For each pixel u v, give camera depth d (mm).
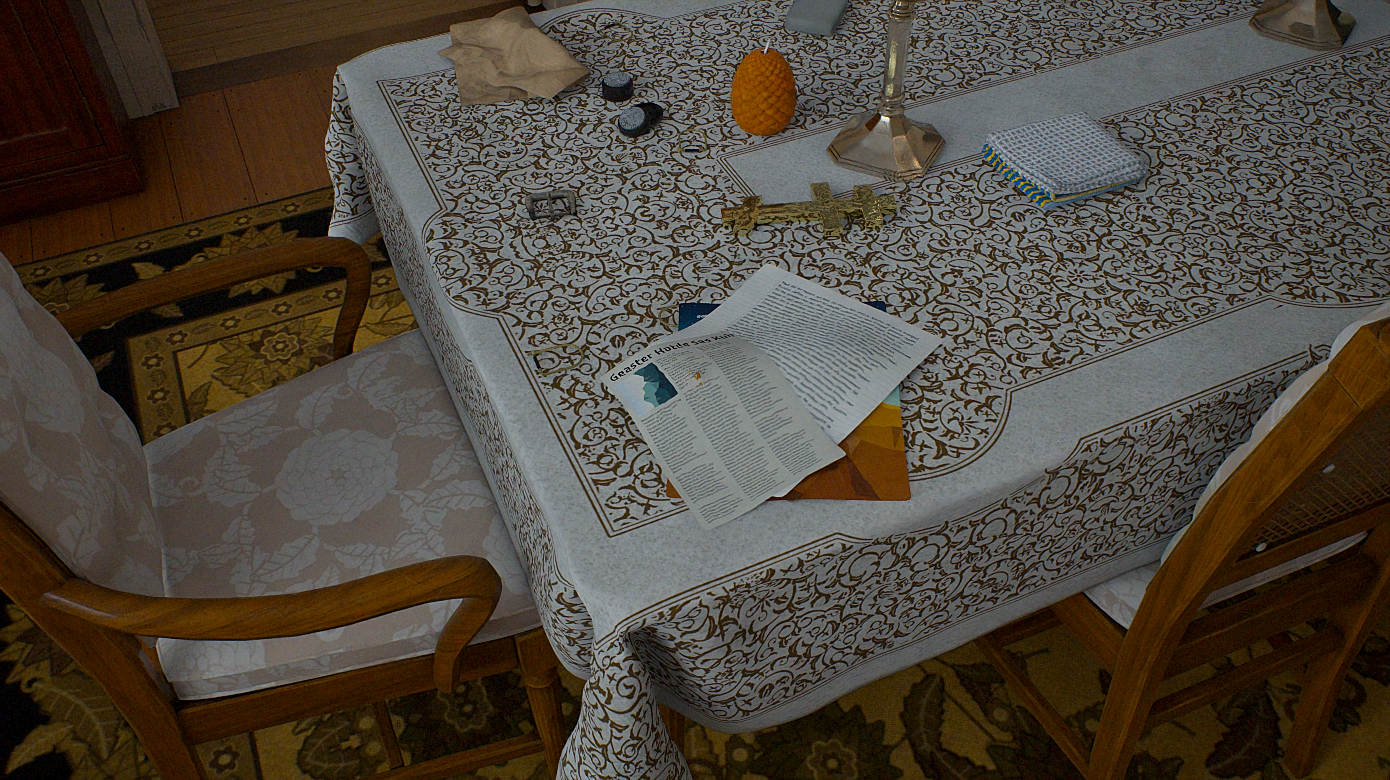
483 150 1441
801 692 1137
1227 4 1682
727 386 1094
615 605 958
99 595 1082
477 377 1218
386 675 1320
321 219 2607
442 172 1406
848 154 1397
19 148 2537
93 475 1163
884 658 1177
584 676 1191
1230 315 1206
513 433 1099
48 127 2543
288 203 2652
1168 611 1210
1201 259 1271
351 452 1449
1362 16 1651
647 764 1030
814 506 1029
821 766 1665
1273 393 1160
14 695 1764
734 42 1623
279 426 1484
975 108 1494
